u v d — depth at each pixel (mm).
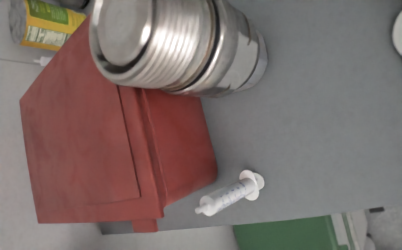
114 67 159
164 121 215
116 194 211
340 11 189
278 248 584
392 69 170
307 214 213
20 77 412
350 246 613
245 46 180
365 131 184
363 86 183
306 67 209
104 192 222
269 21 226
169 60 133
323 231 520
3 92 385
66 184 271
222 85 185
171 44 129
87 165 239
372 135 181
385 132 175
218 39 153
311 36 205
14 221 346
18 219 351
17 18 360
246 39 176
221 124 263
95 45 158
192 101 259
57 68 273
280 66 222
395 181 172
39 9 353
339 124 195
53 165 291
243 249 643
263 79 232
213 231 671
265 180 236
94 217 239
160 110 215
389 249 893
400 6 167
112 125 210
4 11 426
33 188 348
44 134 304
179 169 213
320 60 201
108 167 216
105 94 214
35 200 347
